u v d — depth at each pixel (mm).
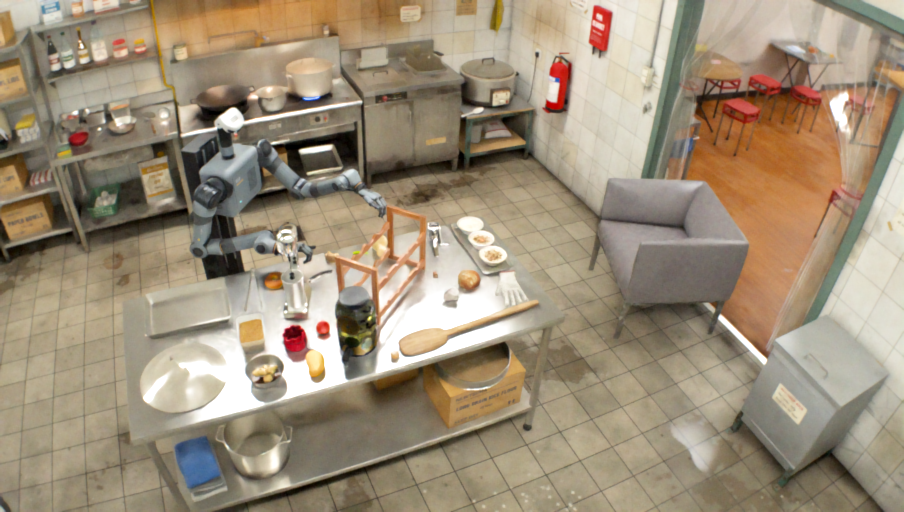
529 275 2813
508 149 5206
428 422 2910
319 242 4308
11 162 3711
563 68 4450
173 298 2592
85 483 2690
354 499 2777
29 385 3132
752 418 2960
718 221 3467
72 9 3483
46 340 3422
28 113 3853
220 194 2591
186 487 2537
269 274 2728
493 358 2915
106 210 4102
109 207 4094
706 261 3312
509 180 5057
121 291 3817
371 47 4755
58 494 2617
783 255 4424
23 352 3326
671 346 3634
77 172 4260
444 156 4982
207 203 2539
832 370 2555
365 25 4647
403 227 4482
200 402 2149
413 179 5010
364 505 2755
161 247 4201
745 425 3160
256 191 2879
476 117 4860
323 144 5043
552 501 2805
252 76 4443
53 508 2552
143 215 4165
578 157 4757
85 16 3532
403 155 4814
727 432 3121
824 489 2809
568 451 3034
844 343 2696
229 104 4224
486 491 2843
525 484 2878
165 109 4034
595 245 4046
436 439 2835
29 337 3428
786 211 4935
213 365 2260
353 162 4818
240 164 2686
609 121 4276
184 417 2104
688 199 3726
